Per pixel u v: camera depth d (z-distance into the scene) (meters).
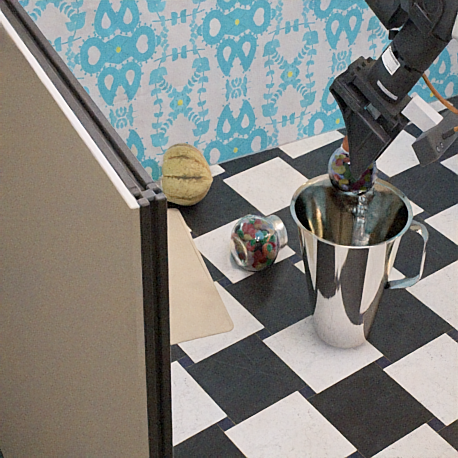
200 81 1.883
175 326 1.621
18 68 0.888
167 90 1.859
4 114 0.972
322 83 2.013
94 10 1.728
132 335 0.752
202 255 1.763
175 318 1.636
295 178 1.945
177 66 1.847
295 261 1.752
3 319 1.200
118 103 1.825
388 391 1.517
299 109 2.014
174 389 1.517
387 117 1.406
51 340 0.996
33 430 1.178
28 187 0.947
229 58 1.890
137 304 0.731
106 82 1.796
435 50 1.367
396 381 1.533
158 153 1.909
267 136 2.007
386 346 1.591
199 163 1.834
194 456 1.419
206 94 1.901
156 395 0.783
